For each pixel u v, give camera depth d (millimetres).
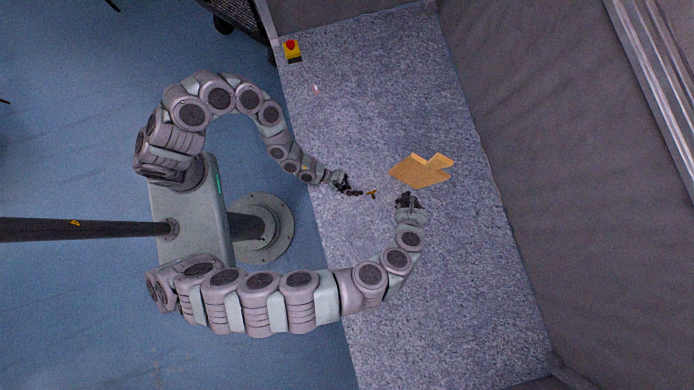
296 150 838
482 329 958
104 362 1629
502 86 857
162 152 583
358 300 438
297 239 1730
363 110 1067
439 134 1054
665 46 448
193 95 542
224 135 1821
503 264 989
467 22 951
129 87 1866
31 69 1882
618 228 622
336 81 1083
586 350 810
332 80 1084
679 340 558
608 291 685
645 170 537
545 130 747
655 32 448
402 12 1125
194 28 1927
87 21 1932
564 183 731
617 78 543
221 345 1644
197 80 561
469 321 962
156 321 1661
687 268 512
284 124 737
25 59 1892
